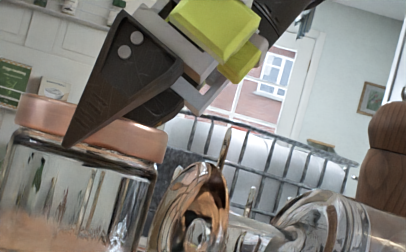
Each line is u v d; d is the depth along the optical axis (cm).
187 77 50.3
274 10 44.9
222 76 50.3
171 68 40.0
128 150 43.0
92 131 41.5
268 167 547.8
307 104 700.7
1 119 318.6
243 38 38.6
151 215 441.3
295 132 699.4
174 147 552.8
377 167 66.6
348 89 704.1
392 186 66.0
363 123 703.6
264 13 44.6
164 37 40.5
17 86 313.3
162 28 40.5
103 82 40.7
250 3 39.5
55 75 320.8
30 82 319.3
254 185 545.8
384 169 66.3
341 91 703.8
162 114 50.0
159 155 44.9
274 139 548.0
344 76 704.4
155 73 40.7
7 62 312.3
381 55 706.3
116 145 42.7
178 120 567.3
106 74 40.7
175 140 557.3
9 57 318.1
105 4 324.5
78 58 323.3
